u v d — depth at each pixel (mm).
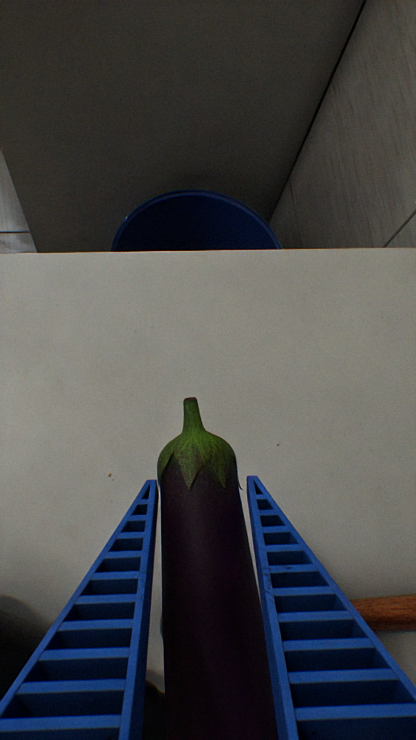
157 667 328
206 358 400
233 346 407
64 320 394
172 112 735
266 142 813
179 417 382
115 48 629
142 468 366
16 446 359
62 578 337
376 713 115
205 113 743
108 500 356
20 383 374
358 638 132
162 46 632
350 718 114
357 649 130
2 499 347
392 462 394
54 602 331
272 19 612
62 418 370
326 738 119
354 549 369
